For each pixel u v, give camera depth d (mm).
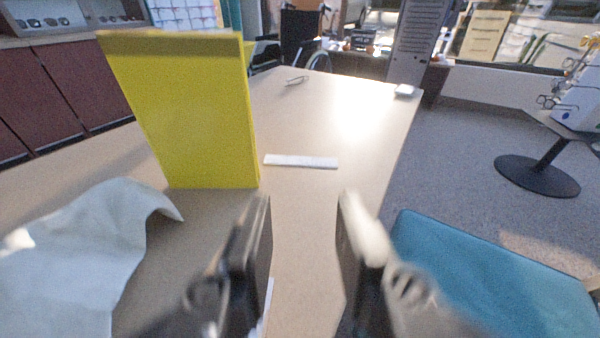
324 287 265
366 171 441
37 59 1461
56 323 184
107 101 1867
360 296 68
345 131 568
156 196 291
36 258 220
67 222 260
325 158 469
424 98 2729
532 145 1982
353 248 69
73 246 259
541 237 1217
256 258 66
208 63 263
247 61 3212
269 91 787
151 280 267
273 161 457
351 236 71
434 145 1949
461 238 634
